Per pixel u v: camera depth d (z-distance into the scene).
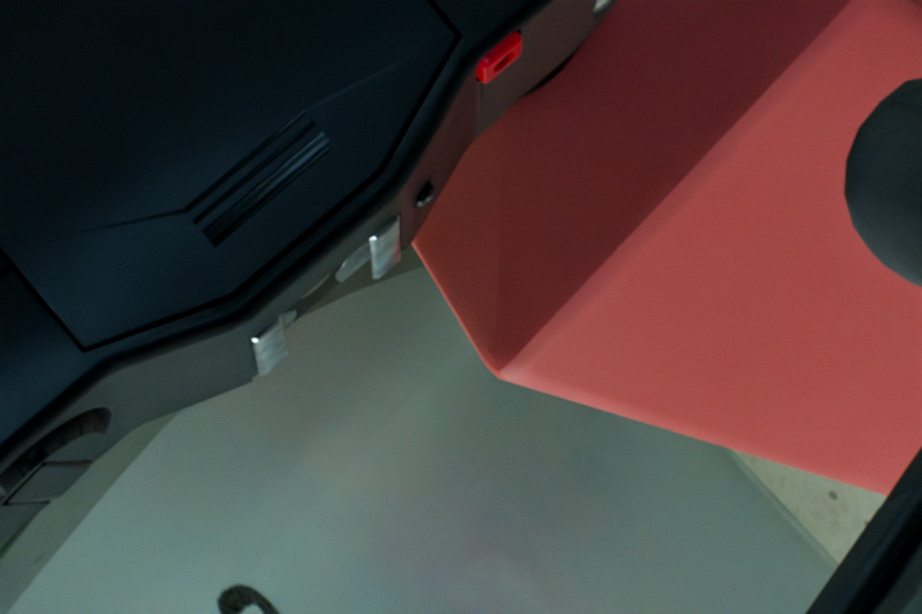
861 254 0.378
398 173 0.270
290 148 0.268
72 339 0.265
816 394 0.401
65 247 0.263
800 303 0.380
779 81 0.342
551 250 0.358
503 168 0.362
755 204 0.357
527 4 0.273
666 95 0.349
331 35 0.269
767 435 0.403
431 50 0.271
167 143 0.265
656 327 0.368
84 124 0.265
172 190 0.265
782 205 0.360
